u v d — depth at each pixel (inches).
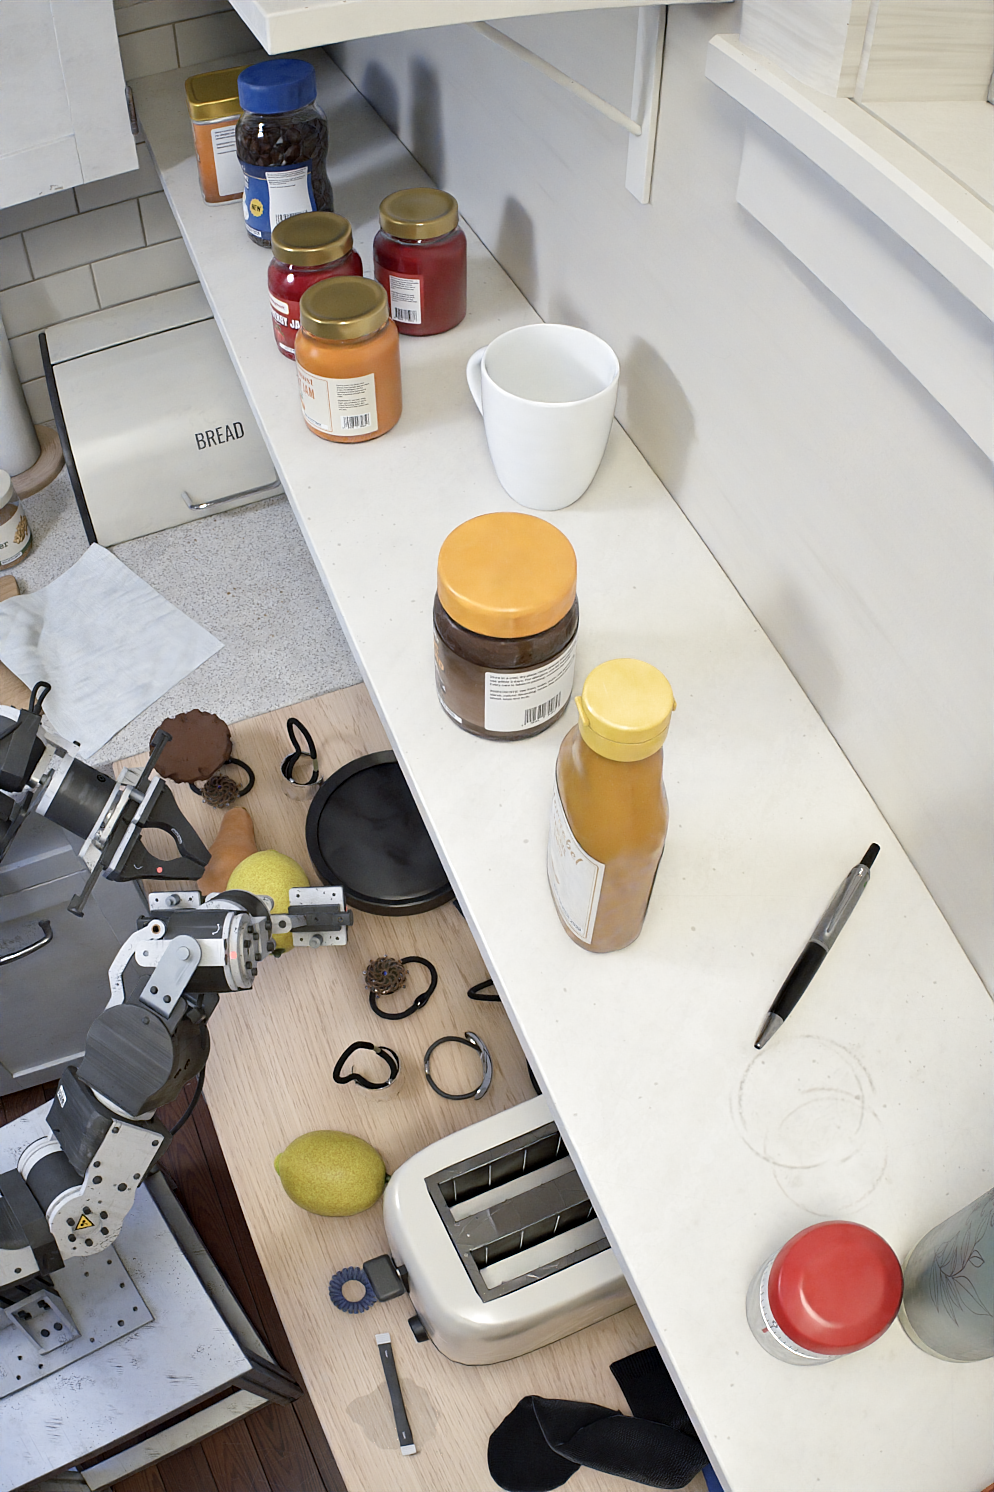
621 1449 34.08
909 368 19.28
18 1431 49.03
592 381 30.15
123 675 52.59
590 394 30.49
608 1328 37.61
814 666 27.41
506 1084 42.59
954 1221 18.48
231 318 36.32
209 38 48.19
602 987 24.01
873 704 25.36
